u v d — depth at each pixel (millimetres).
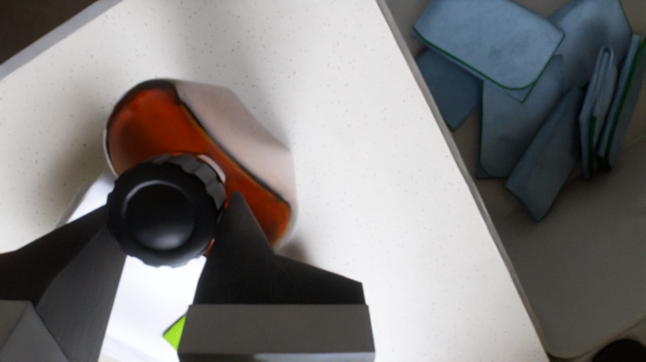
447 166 336
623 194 634
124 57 301
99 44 298
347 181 332
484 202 743
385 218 341
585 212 646
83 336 102
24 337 79
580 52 654
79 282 100
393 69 316
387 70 316
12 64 295
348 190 334
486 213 405
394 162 332
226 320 80
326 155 327
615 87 626
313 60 311
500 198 744
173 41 301
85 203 248
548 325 496
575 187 718
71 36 295
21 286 86
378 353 368
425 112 325
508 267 419
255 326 79
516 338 375
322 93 317
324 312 82
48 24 1119
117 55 300
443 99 679
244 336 77
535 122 660
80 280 101
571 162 686
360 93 319
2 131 305
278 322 80
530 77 594
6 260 95
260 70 310
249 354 74
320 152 326
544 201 679
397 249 348
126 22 296
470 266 356
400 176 335
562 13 638
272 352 74
